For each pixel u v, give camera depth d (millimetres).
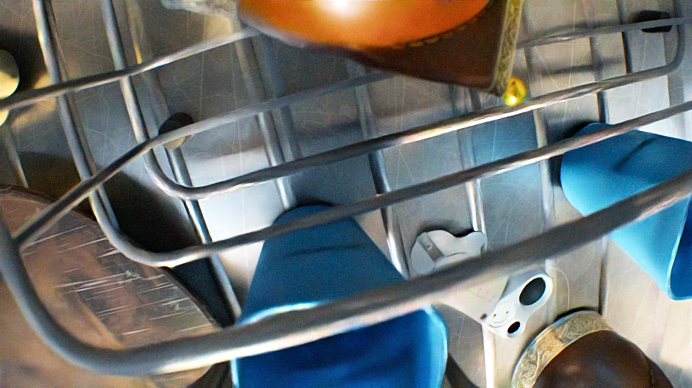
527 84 209
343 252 148
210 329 218
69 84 111
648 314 276
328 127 201
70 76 176
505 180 222
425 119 207
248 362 139
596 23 201
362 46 112
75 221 191
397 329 164
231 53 186
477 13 120
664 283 133
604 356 208
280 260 144
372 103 201
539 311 252
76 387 218
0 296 195
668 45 212
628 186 160
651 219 143
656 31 194
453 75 121
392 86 200
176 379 225
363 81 172
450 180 133
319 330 84
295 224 130
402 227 221
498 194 224
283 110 174
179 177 195
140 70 157
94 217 169
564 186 216
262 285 130
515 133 215
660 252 135
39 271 195
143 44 176
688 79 216
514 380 261
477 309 208
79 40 172
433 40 118
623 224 88
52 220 92
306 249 150
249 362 141
